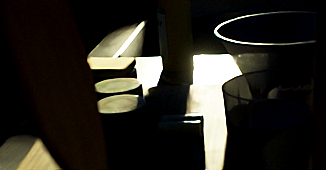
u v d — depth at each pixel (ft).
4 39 0.759
